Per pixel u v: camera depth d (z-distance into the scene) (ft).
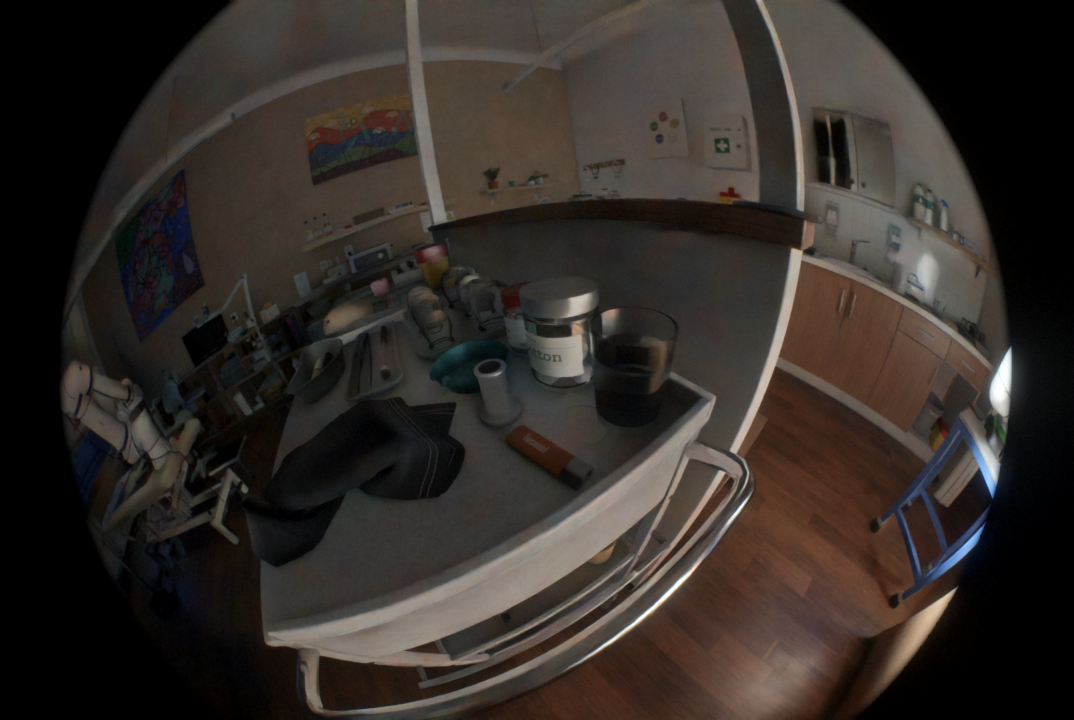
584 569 1.480
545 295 0.822
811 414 3.555
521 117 7.339
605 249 1.055
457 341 1.440
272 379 6.061
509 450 0.778
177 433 1.904
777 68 0.191
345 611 0.318
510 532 0.561
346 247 6.602
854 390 3.036
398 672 1.455
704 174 5.525
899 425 1.923
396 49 3.721
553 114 7.774
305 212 5.390
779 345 0.699
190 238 2.913
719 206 0.548
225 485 2.775
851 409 3.212
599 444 0.752
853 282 2.553
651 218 0.761
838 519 1.835
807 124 2.238
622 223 0.916
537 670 0.303
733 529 2.511
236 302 4.978
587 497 0.543
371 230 6.857
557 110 7.744
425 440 0.770
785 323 0.648
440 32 3.535
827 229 3.275
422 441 0.741
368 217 6.167
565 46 3.086
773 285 0.536
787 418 3.688
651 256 0.876
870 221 2.112
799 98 1.921
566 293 0.815
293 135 3.884
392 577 0.458
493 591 0.571
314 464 0.662
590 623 2.022
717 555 2.308
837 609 0.861
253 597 1.622
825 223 3.199
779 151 0.365
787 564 1.794
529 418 0.883
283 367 6.105
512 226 1.615
